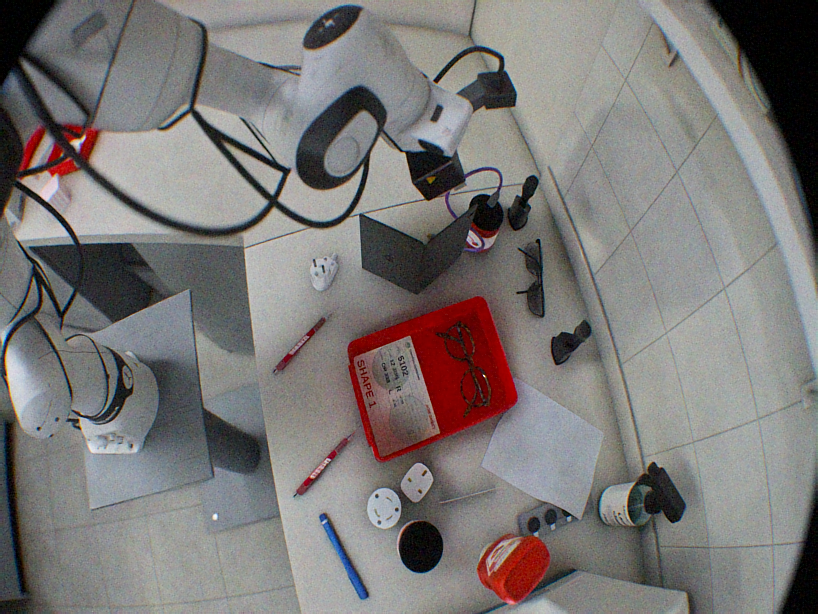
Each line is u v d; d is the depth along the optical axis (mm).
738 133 172
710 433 439
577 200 692
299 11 907
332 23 337
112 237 783
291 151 398
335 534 643
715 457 429
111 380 596
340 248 757
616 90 481
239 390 1599
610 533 643
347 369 706
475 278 748
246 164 805
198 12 873
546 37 616
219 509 1490
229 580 1438
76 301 1250
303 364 706
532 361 714
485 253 761
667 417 543
